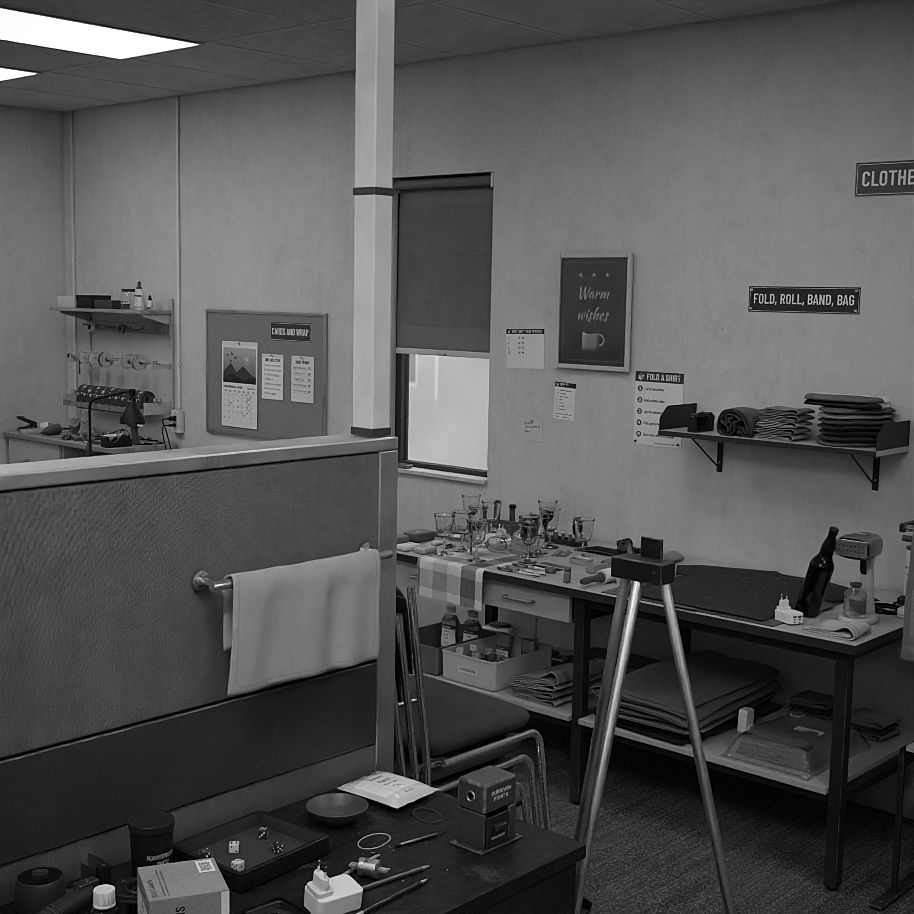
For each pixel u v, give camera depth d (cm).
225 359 677.0
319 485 240.6
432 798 246.0
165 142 699.1
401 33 510.8
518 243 544.9
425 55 557.4
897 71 433.1
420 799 245.4
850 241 448.6
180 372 705.2
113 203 735.2
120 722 213.9
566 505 538.8
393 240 598.4
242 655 222.2
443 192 577.3
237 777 232.7
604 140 512.4
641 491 513.7
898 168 435.1
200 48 550.8
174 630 220.0
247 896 204.9
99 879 201.1
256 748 235.3
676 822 442.0
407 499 599.5
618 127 507.6
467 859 219.8
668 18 474.1
